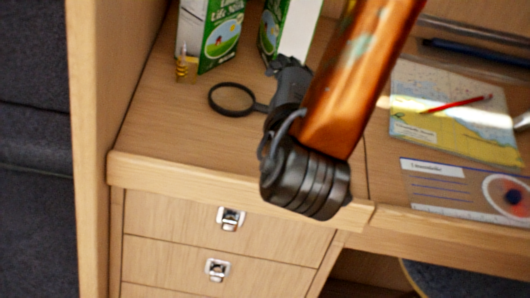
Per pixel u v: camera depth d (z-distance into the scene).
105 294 0.918
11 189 1.109
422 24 1.071
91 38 0.513
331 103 0.488
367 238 0.790
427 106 0.916
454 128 0.886
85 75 0.542
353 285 1.672
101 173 0.685
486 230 0.721
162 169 0.686
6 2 0.946
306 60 0.953
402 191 0.769
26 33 0.980
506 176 0.831
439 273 1.095
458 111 0.923
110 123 0.680
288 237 0.802
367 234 0.784
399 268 1.618
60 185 1.143
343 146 0.509
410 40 1.077
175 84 0.835
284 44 0.861
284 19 0.829
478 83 1.003
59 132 1.122
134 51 0.746
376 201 0.745
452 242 0.782
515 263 0.804
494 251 0.789
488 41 1.087
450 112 0.916
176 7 0.990
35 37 0.984
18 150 1.156
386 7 0.472
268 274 0.868
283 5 0.823
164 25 0.941
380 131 0.854
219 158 0.742
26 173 1.148
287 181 0.494
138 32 0.748
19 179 1.131
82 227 0.708
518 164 0.843
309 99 0.514
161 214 0.788
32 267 0.992
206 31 0.807
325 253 0.828
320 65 0.518
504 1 1.027
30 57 1.010
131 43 0.714
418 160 0.819
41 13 0.955
